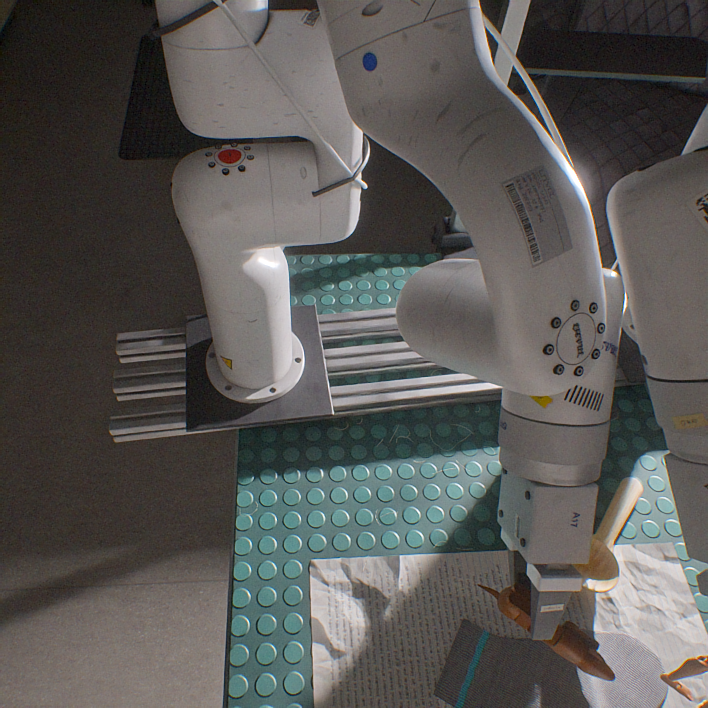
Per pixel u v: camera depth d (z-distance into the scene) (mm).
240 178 528
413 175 2356
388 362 810
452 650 628
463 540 700
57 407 1694
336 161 520
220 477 1590
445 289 376
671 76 1570
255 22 452
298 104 468
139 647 1346
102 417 1681
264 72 462
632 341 835
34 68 2696
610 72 1570
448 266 395
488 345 333
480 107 310
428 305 386
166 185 2265
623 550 700
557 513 424
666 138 1724
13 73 2666
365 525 706
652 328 303
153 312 1907
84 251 2050
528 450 421
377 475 743
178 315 1903
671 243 281
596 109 1840
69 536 1484
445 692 605
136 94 2592
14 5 2853
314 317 839
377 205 2245
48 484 1561
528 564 445
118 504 1537
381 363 810
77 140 2404
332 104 483
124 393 783
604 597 668
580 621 653
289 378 766
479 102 312
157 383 773
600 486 746
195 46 447
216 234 545
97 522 1508
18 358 1785
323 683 609
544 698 605
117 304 1920
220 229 541
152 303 1928
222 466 1609
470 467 755
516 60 392
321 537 696
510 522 464
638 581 680
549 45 1640
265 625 638
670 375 301
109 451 1622
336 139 506
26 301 1913
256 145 551
